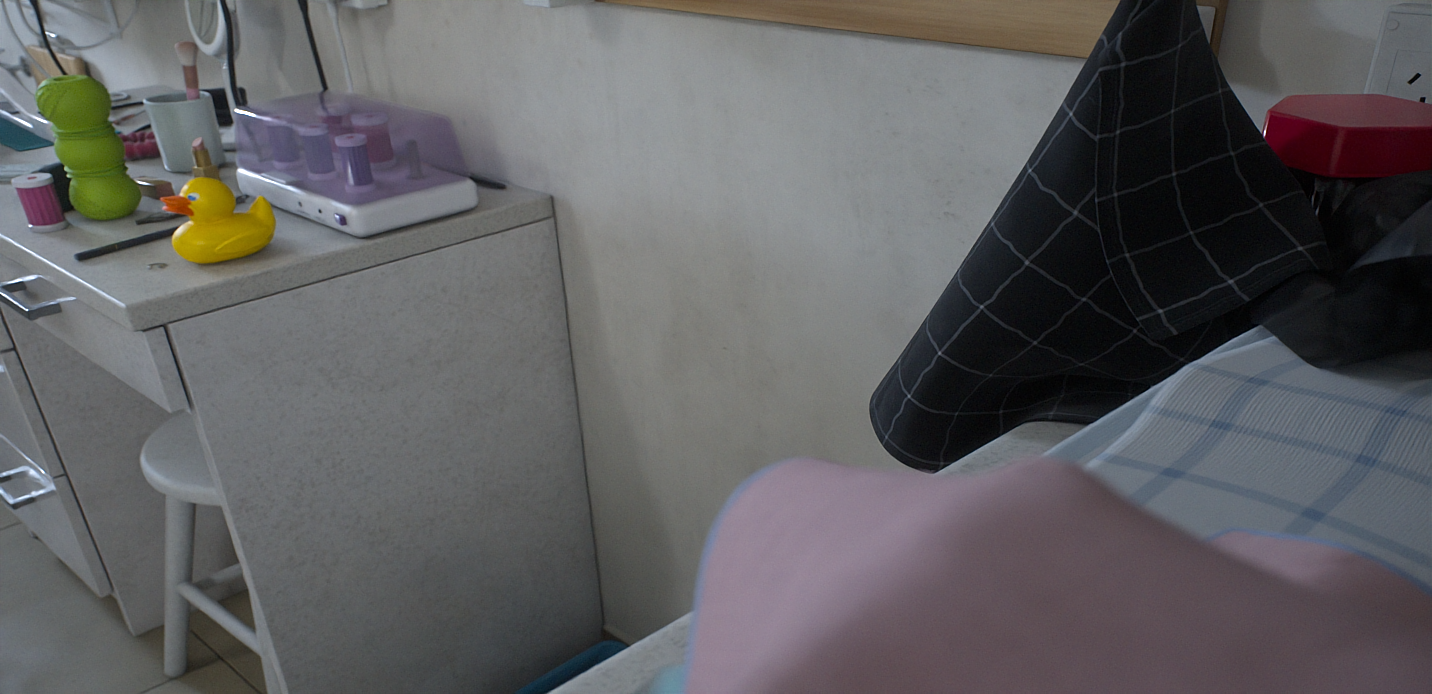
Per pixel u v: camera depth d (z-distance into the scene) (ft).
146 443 4.765
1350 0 2.215
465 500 4.455
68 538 5.515
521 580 4.820
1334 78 2.290
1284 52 2.333
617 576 5.039
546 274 4.318
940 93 2.921
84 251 3.695
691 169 3.659
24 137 5.151
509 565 4.741
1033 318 1.863
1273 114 1.866
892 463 3.587
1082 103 1.758
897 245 3.218
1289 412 1.436
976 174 2.947
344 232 3.873
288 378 3.759
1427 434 1.378
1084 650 0.495
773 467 0.874
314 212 3.893
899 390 2.019
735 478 4.168
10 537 6.596
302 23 4.928
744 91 3.370
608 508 4.856
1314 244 1.720
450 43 4.260
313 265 3.673
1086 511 0.545
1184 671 0.477
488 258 4.115
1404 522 1.214
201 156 4.369
